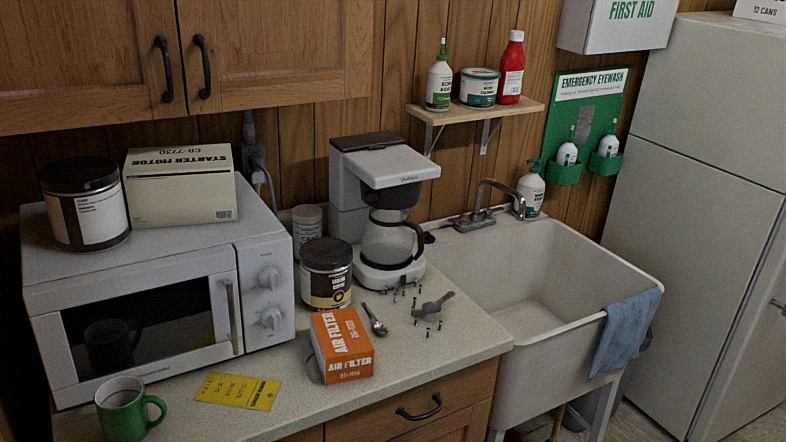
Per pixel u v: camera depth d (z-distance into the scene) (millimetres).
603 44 1775
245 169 1452
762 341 1971
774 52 1658
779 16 1851
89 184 989
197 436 1035
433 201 1887
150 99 1024
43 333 973
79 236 1024
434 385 1301
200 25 1011
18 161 1236
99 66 963
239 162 1472
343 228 1524
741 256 1860
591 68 1971
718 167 1868
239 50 1066
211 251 1078
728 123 1812
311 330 1251
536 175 1951
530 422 2304
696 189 1949
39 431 1421
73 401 1057
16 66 905
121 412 965
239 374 1176
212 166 1119
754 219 1800
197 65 1038
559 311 2054
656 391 2261
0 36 878
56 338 988
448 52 1661
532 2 1733
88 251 1041
